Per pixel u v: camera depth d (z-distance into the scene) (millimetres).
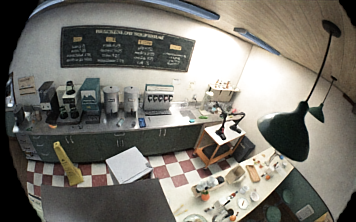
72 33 1261
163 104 2512
